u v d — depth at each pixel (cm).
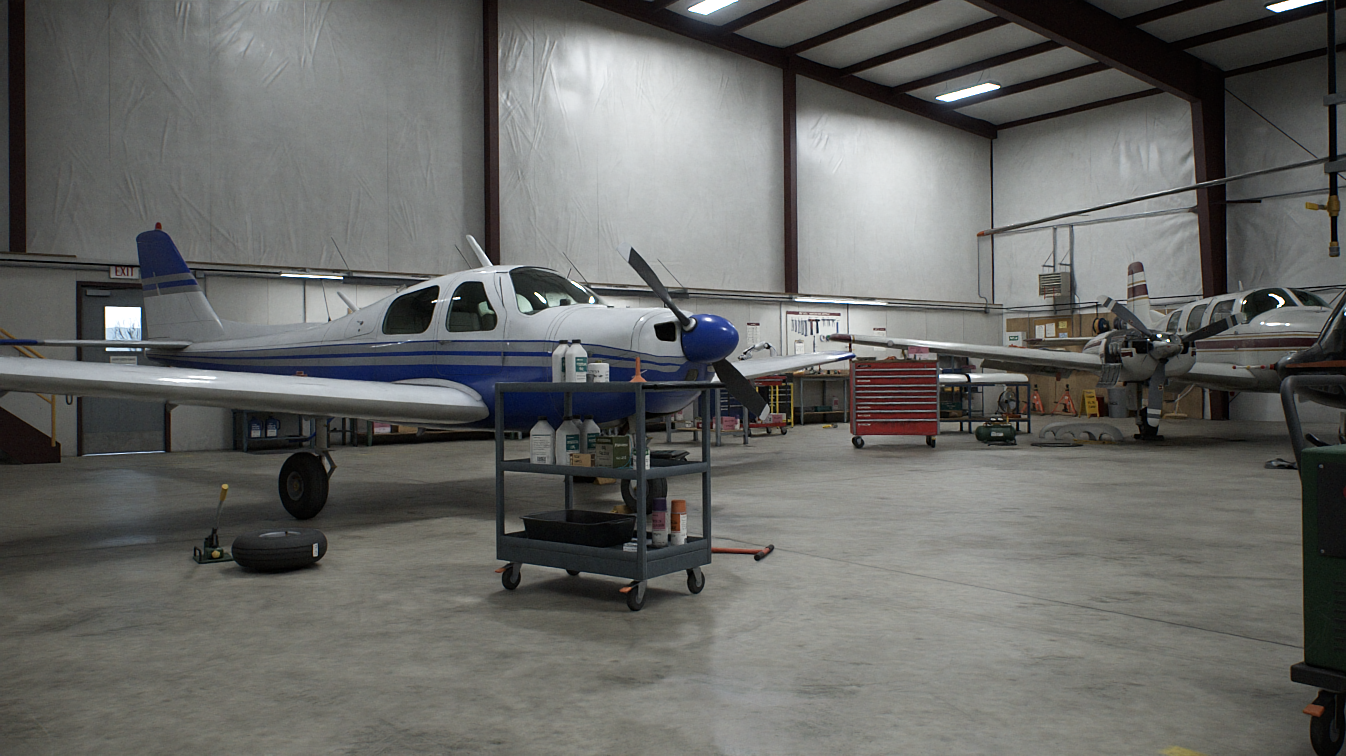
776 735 266.8
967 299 2334.0
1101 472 957.2
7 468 1116.5
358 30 1526.1
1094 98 2158.4
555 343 673.8
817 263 2062.7
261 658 345.2
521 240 1678.7
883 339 1407.9
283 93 1460.6
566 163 1730.7
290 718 283.8
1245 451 1189.8
